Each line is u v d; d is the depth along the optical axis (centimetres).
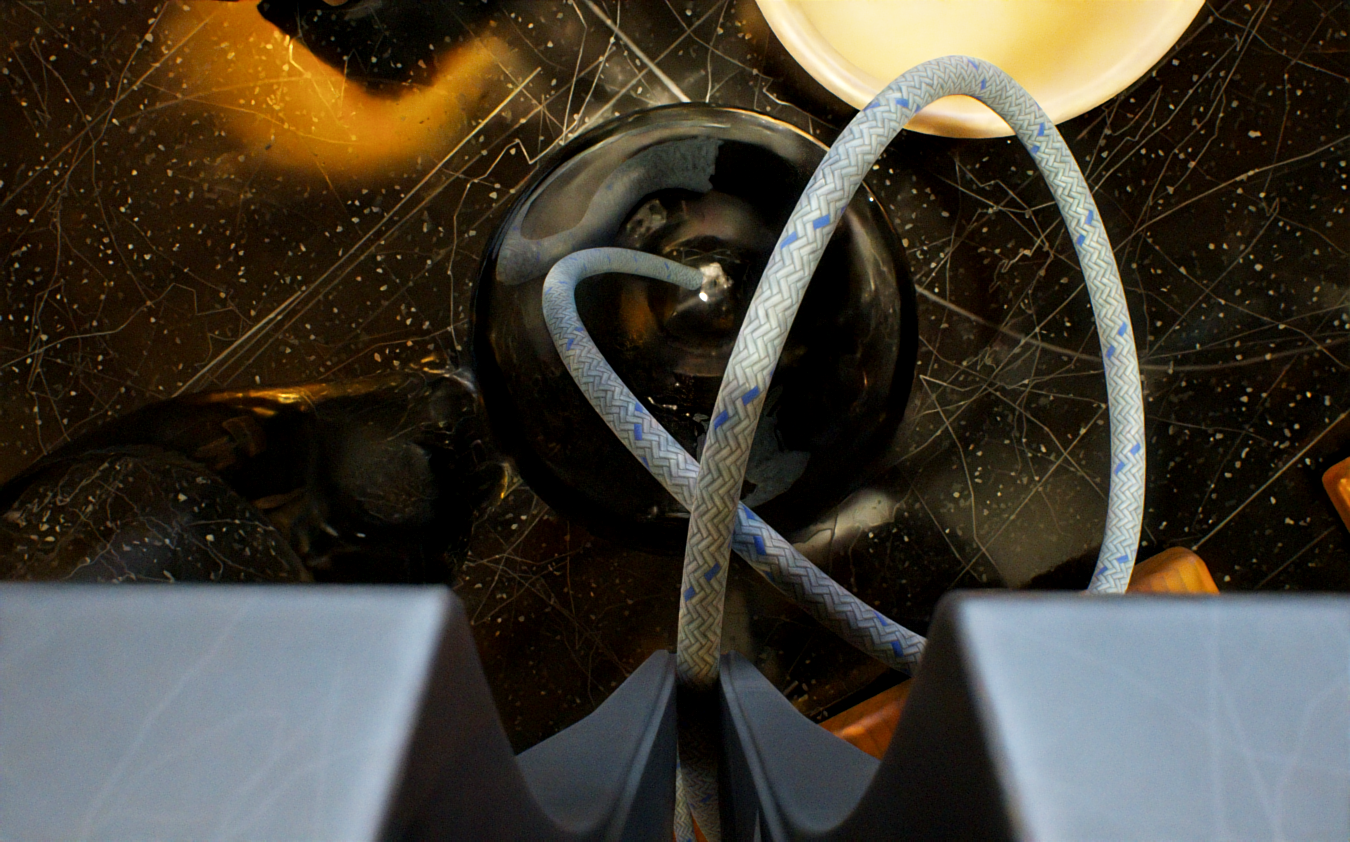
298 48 27.6
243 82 27.7
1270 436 27.9
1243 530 28.3
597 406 14.2
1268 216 27.2
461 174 27.8
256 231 28.3
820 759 8.8
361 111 27.7
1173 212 27.3
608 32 27.2
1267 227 27.2
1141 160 27.1
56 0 27.7
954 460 28.3
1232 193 27.2
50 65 27.9
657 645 29.3
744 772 9.3
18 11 27.7
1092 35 21.7
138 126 28.0
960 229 27.5
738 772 10.0
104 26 27.7
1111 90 20.0
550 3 27.2
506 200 27.9
